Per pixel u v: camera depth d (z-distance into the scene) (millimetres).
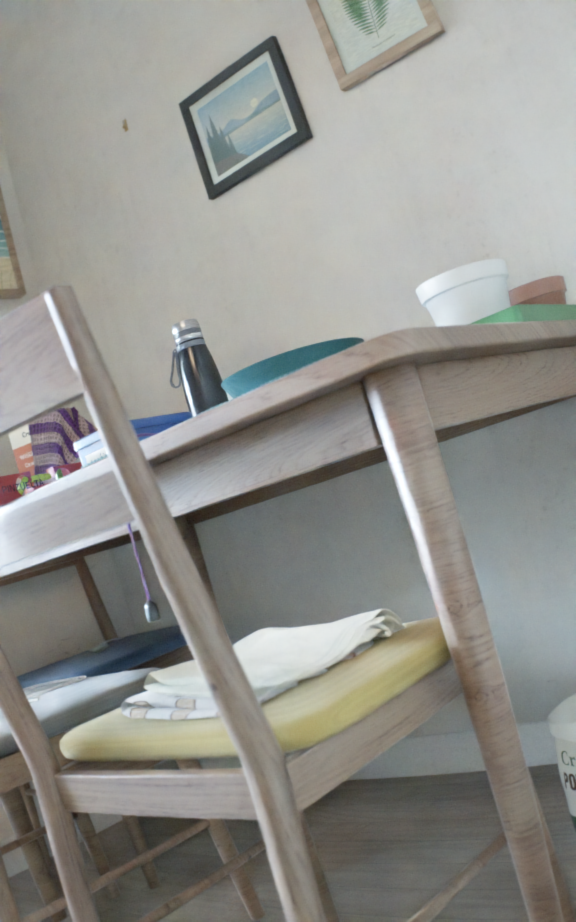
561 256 1481
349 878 1397
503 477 1618
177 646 1805
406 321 1695
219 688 709
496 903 1140
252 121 1830
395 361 856
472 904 1163
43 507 758
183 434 1015
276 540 1983
